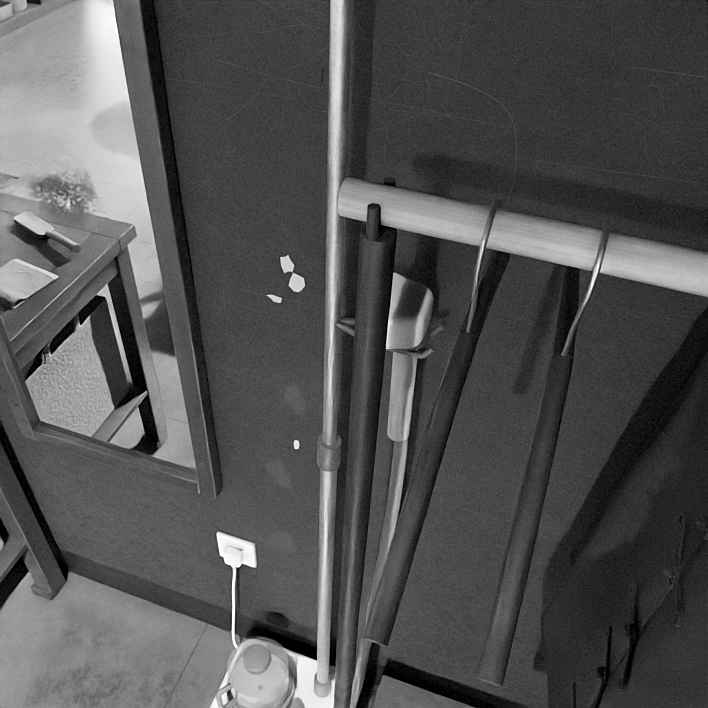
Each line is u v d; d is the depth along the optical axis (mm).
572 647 930
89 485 1515
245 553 1461
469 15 654
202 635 1764
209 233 935
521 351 889
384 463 1130
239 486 1319
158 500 1457
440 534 1204
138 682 1672
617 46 629
